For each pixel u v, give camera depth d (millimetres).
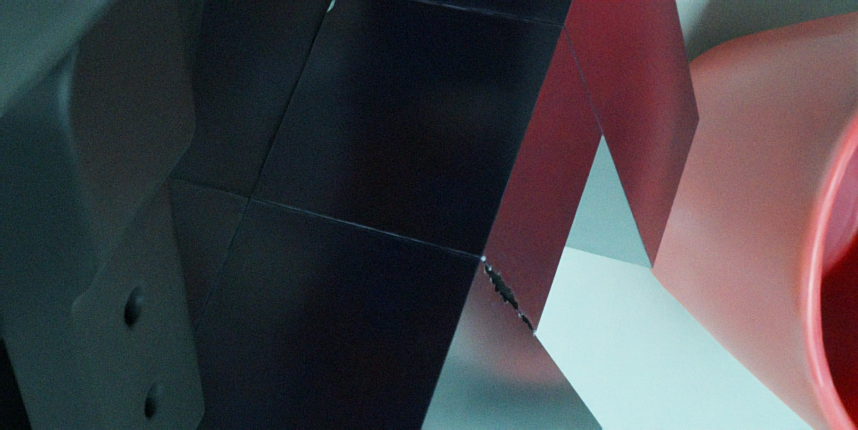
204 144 134
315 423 118
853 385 312
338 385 119
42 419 78
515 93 125
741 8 338
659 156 179
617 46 146
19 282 69
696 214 289
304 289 124
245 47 137
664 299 347
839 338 334
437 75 128
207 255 128
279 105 133
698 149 293
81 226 64
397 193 124
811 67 267
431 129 126
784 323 252
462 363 122
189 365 89
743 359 289
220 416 121
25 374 75
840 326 339
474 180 123
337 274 123
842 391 307
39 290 69
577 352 341
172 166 73
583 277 337
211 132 134
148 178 70
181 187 132
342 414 118
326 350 121
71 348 72
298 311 123
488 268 122
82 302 71
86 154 62
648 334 347
